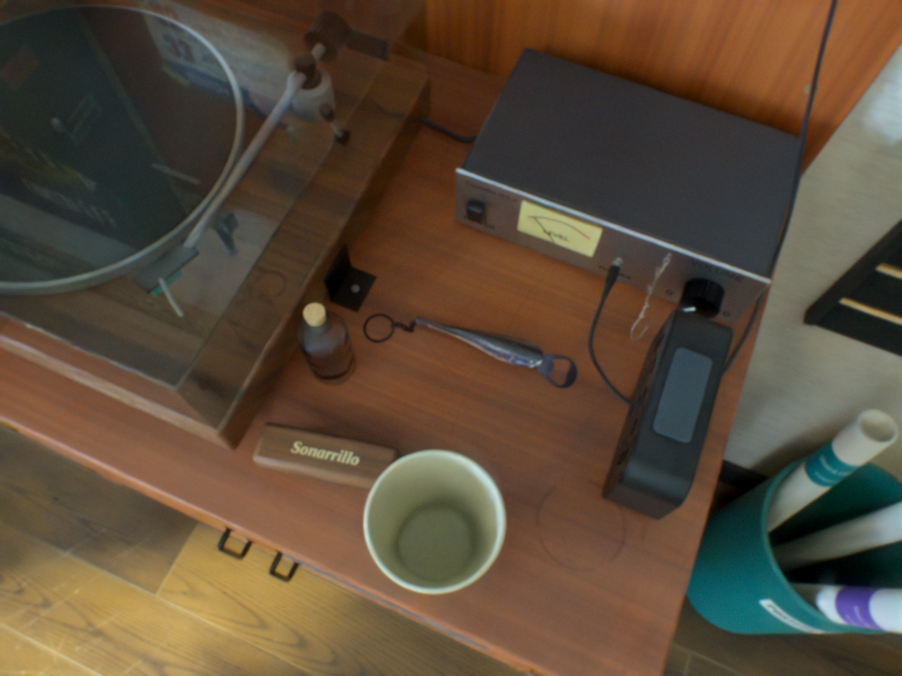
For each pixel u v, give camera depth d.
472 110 0.716
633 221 0.571
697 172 0.592
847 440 0.893
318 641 1.339
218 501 0.551
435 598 0.525
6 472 1.461
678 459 0.485
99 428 0.574
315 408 0.584
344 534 0.543
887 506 1.087
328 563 0.534
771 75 0.607
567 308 0.626
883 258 0.738
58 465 1.469
